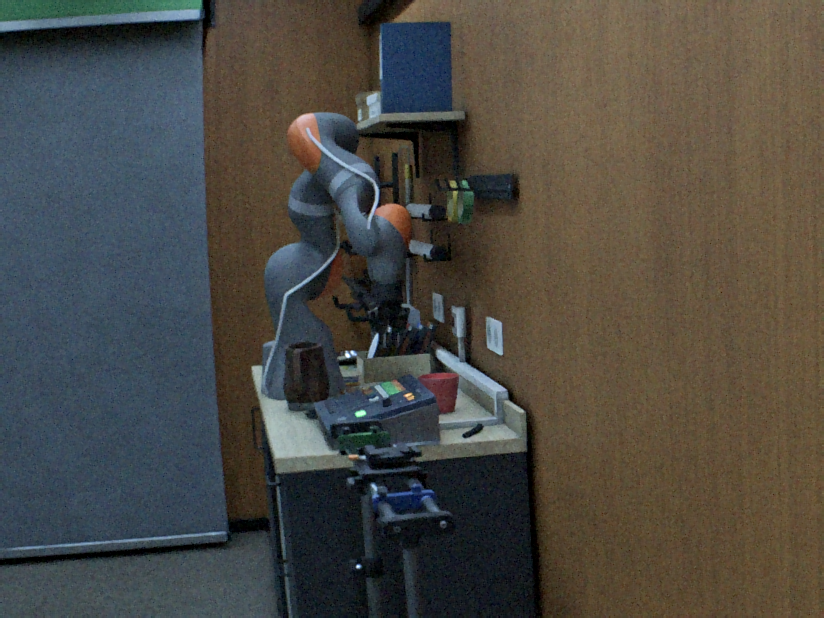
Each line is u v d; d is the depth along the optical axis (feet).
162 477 17.990
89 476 17.597
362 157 19.503
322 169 12.107
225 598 16.171
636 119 7.823
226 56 18.603
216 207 18.788
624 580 8.683
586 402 9.226
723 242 6.675
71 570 17.182
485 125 11.806
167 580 16.868
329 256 12.872
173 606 15.789
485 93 11.742
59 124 16.976
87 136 17.144
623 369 8.372
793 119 5.819
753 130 6.234
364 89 19.404
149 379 17.802
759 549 6.505
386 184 16.692
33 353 17.151
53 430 17.350
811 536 5.934
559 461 10.050
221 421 19.116
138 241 17.563
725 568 6.953
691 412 7.270
